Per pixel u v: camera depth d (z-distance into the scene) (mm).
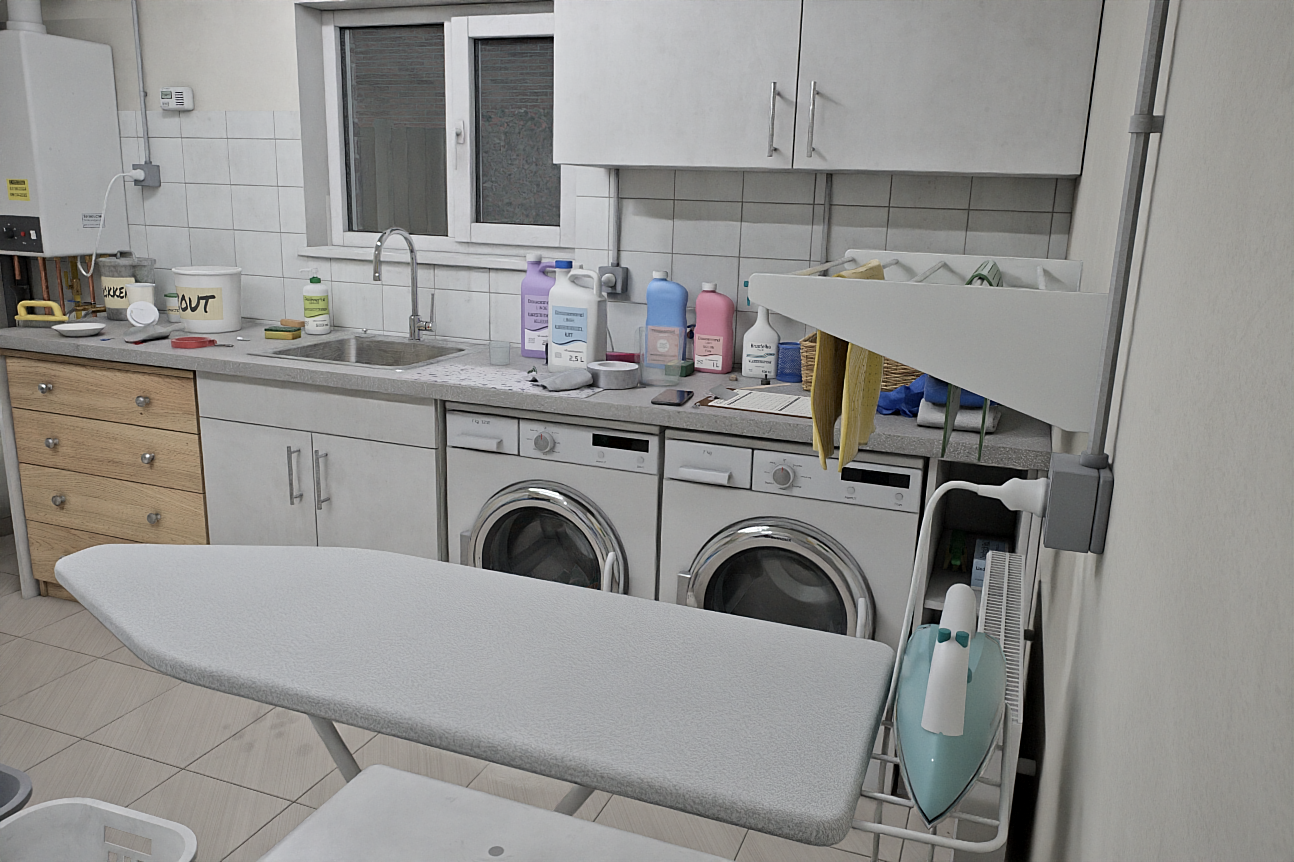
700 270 2805
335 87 3253
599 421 2383
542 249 3107
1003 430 2130
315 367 2607
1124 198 852
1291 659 325
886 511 2156
